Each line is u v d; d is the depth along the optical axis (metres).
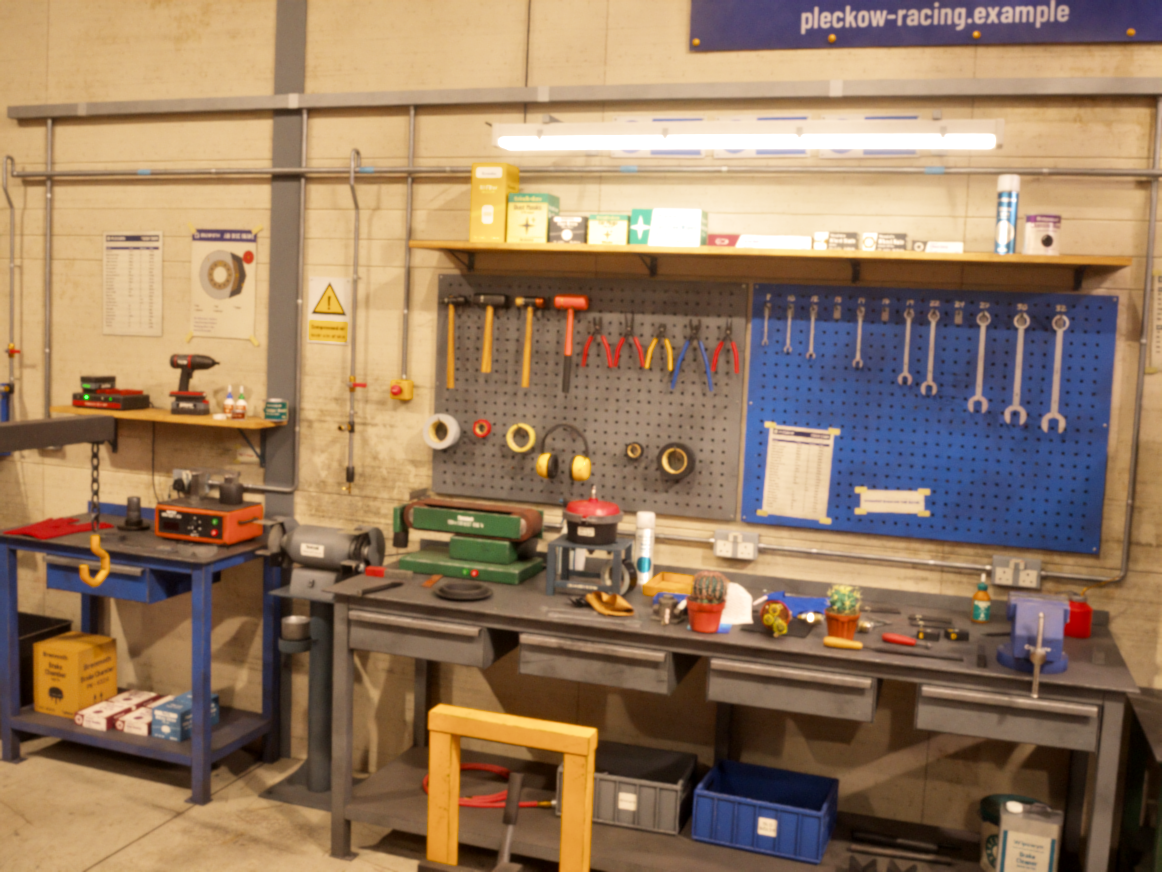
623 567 3.690
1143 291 3.460
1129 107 3.436
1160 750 2.971
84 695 4.367
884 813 3.820
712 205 3.863
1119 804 3.581
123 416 4.390
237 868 3.613
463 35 4.103
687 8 3.842
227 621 4.597
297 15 4.293
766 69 3.774
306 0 4.282
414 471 4.282
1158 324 3.448
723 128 3.369
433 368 4.228
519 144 3.580
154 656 4.726
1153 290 3.453
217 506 4.235
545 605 3.554
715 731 3.899
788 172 3.725
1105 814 2.965
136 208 4.601
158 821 3.915
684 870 3.364
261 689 4.568
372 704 4.411
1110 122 3.456
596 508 3.649
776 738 3.920
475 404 4.159
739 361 3.845
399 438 4.292
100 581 2.570
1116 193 3.465
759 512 3.858
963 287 3.626
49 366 4.781
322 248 4.340
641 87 3.856
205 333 4.526
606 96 3.897
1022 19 3.498
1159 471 3.480
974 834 3.673
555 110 4.014
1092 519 3.529
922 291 3.643
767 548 3.858
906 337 3.650
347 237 4.303
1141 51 3.414
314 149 4.324
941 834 3.666
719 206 3.856
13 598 4.306
